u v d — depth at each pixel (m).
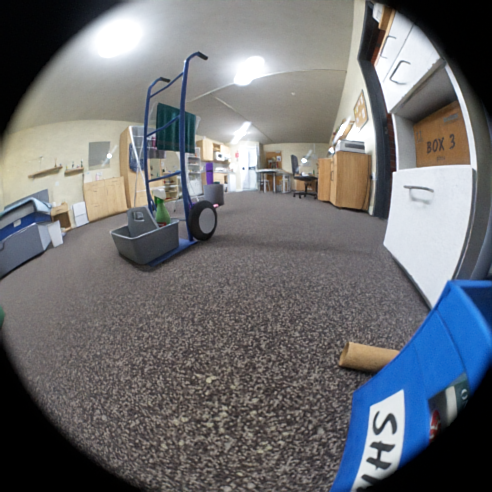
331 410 0.102
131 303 0.309
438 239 0.170
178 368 0.178
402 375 0.053
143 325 0.252
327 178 2.180
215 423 0.100
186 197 0.644
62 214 1.447
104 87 0.818
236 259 0.555
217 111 3.165
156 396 0.120
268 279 0.431
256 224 1.018
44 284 0.239
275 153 7.005
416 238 0.266
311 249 0.613
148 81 1.275
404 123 0.271
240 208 1.723
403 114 0.244
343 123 1.801
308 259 0.532
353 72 0.940
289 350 0.218
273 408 0.124
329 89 1.845
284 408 0.122
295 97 2.438
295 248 0.630
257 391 0.152
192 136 1.228
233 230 0.903
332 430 0.072
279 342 0.237
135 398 0.102
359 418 0.064
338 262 0.495
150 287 0.384
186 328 0.264
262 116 3.651
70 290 0.282
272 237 0.767
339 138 2.603
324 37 0.573
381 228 0.900
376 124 0.945
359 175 1.412
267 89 2.205
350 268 0.449
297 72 1.527
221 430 0.091
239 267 0.501
